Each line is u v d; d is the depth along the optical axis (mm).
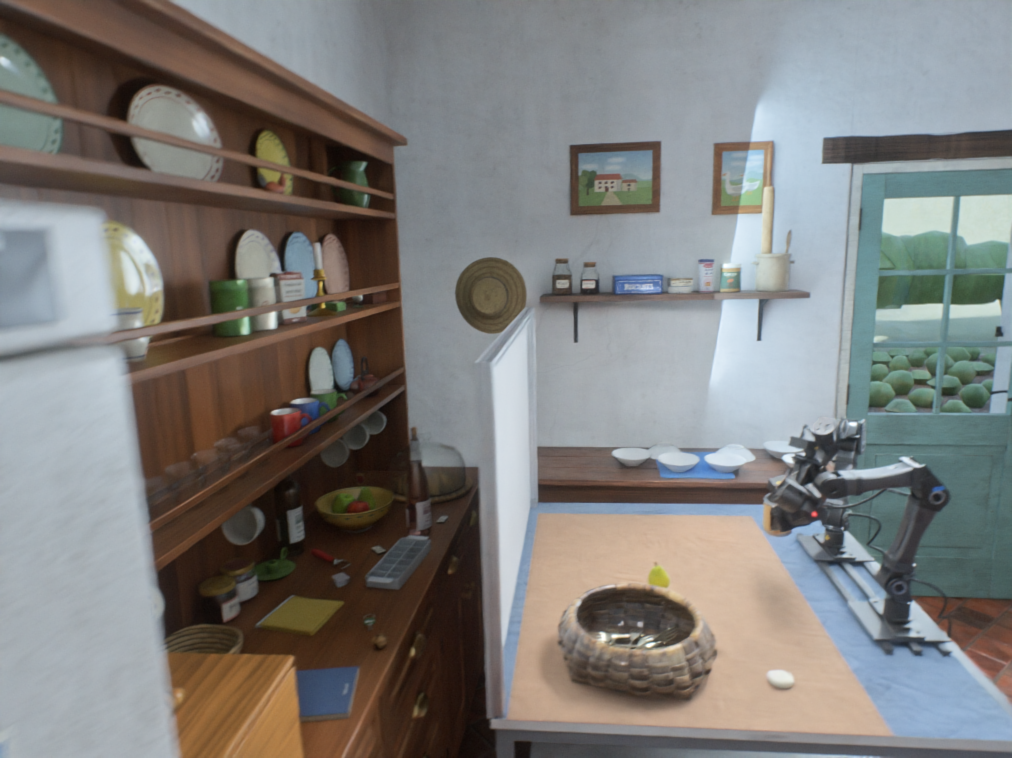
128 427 420
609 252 3254
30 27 1164
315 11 2394
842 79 2992
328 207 1910
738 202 3129
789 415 3300
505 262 3306
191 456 1637
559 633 1707
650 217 3201
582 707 1559
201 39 1251
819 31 2967
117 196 1385
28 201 1167
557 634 1857
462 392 3476
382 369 2666
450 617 2210
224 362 1783
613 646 1581
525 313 2468
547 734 1537
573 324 3341
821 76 2999
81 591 380
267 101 1547
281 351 2106
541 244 3285
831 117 3026
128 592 418
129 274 1401
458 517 2249
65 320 374
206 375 1700
